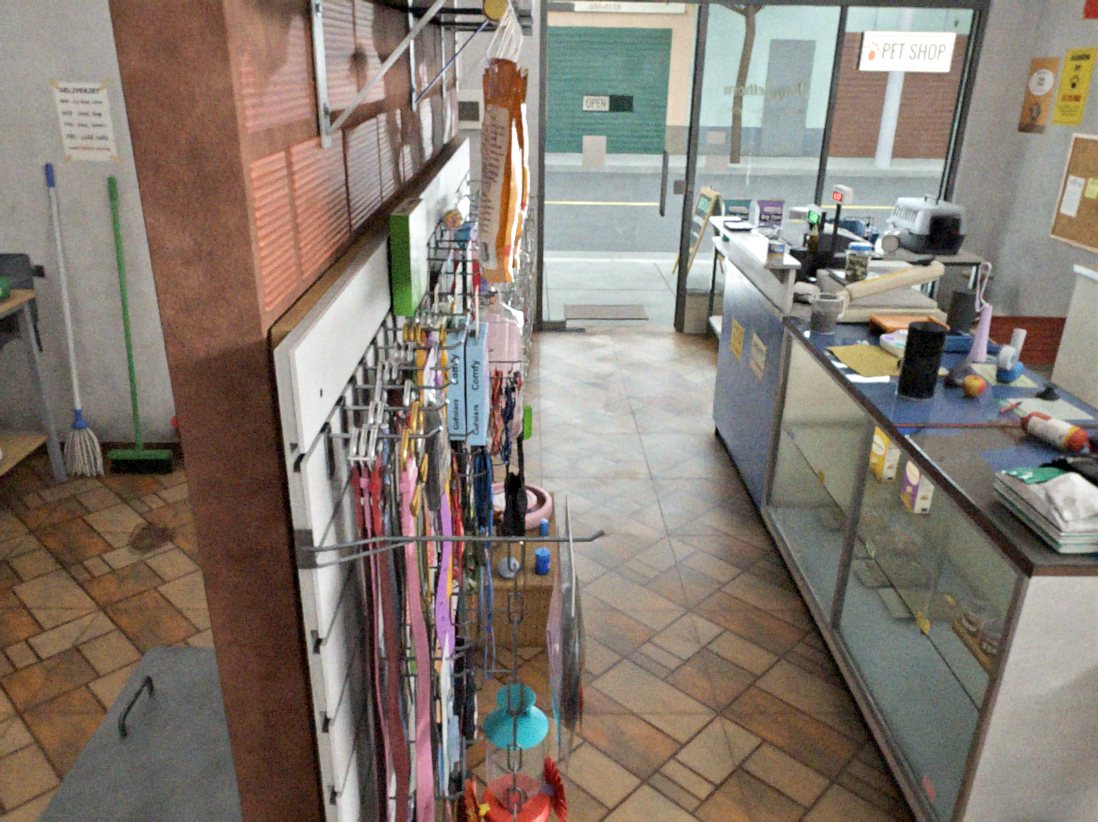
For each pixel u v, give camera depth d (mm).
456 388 1332
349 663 943
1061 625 1626
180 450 4027
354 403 946
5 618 2851
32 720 2419
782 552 3119
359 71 1173
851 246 3167
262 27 751
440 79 2231
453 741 1170
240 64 696
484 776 2259
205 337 769
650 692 2572
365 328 1020
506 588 2634
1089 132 4771
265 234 763
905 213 5359
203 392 790
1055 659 1657
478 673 2638
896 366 2592
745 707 2520
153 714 1605
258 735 949
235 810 1405
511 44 1349
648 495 3744
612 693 2565
